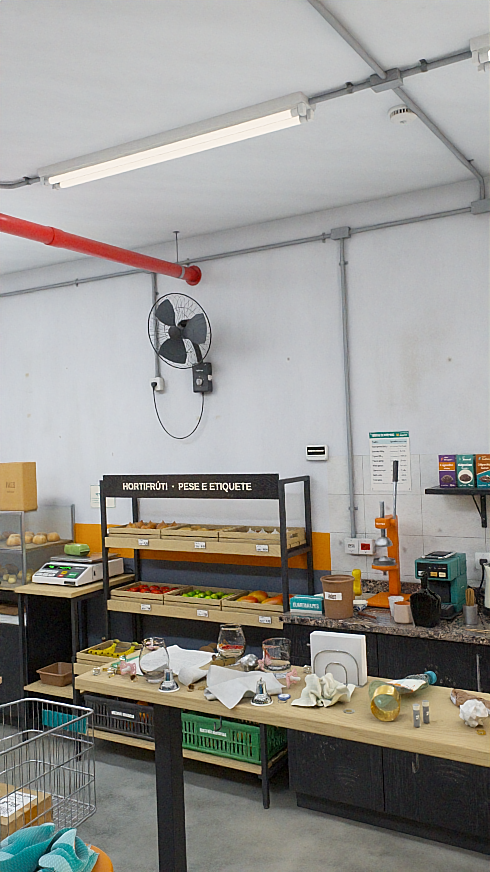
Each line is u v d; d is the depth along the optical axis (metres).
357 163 3.292
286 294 4.091
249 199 3.731
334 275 3.945
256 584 4.225
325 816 3.453
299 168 3.322
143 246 4.566
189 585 4.428
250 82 2.496
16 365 5.159
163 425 4.534
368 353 3.858
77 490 4.898
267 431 4.169
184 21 2.119
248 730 3.622
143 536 4.261
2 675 4.646
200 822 3.445
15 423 5.176
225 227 4.217
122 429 4.696
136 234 4.291
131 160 2.976
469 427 3.606
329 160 3.240
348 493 3.930
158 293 4.528
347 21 2.154
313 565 4.042
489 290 3.547
